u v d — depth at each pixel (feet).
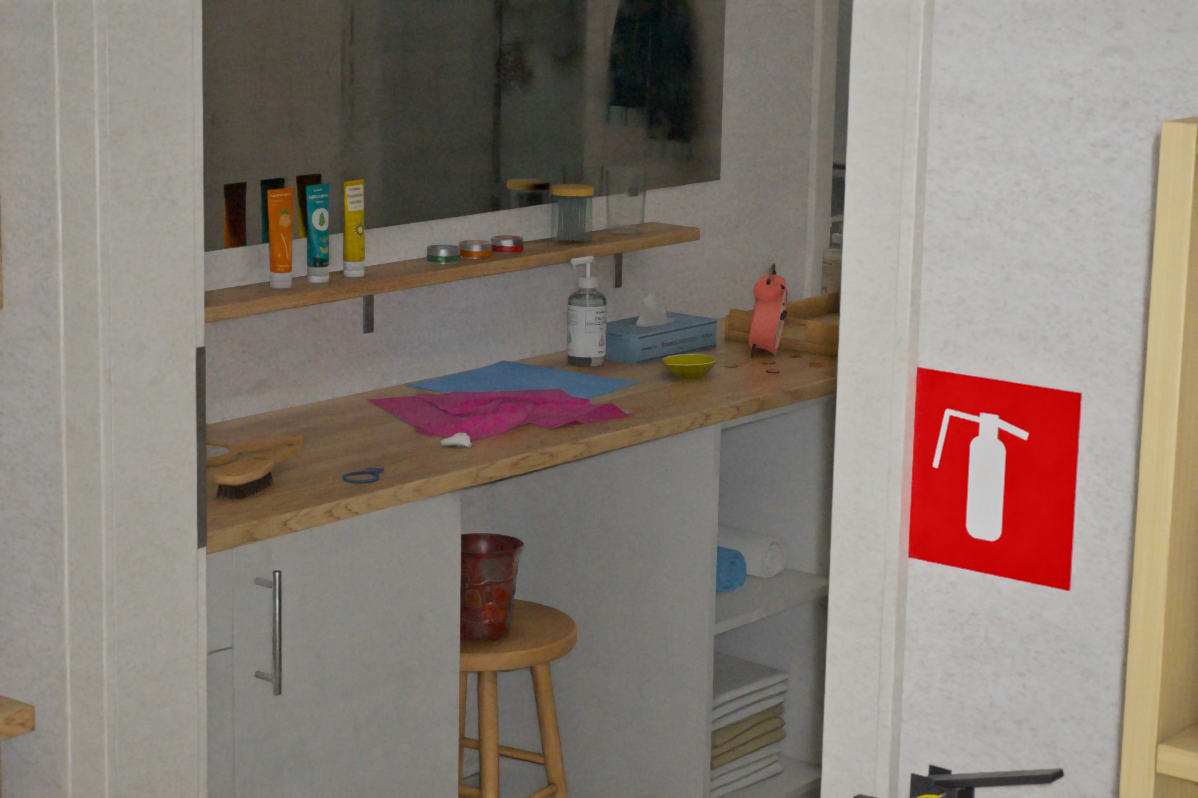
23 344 8.956
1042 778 6.457
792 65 17.112
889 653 6.905
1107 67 6.356
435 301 14.758
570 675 15.164
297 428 13.406
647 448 14.585
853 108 6.750
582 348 15.088
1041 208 6.518
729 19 16.514
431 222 14.641
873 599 6.927
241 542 11.536
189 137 8.817
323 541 12.034
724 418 14.227
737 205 16.859
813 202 17.425
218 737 11.691
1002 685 6.782
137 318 8.752
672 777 14.809
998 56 6.531
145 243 8.733
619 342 15.279
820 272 17.612
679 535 14.534
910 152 6.650
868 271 6.792
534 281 15.401
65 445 8.819
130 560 8.879
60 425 8.802
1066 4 6.398
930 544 6.844
